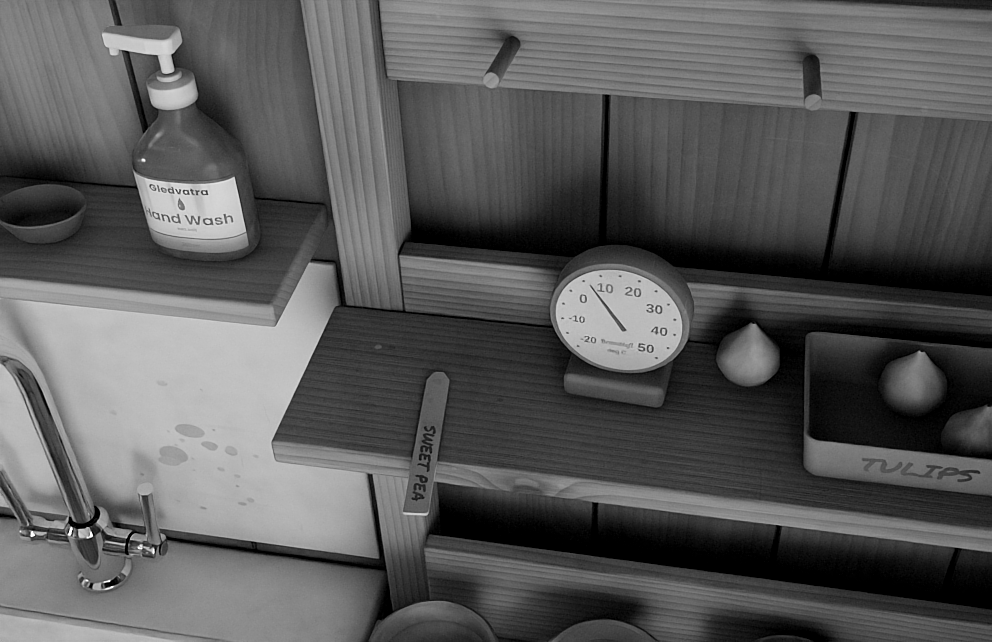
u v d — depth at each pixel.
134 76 0.873
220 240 0.838
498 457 0.771
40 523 1.163
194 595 1.168
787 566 1.074
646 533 1.083
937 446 0.761
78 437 1.142
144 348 1.042
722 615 1.015
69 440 1.147
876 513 0.726
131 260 0.859
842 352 0.801
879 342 0.791
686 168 0.826
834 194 0.817
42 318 1.043
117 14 0.840
